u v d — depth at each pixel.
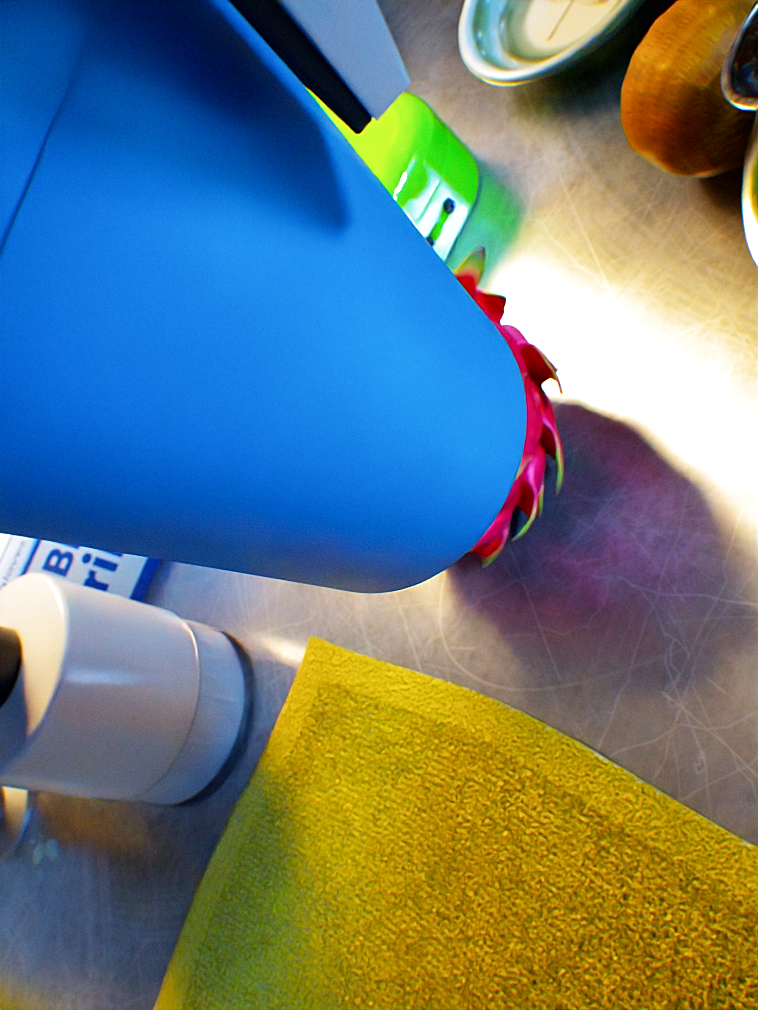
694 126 0.283
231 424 0.090
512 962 0.270
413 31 0.465
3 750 0.325
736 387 0.289
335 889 0.320
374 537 0.118
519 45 0.394
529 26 0.396
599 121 0.363
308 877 0.330
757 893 0.235
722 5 0.276
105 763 0.341
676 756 0.264
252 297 0.086
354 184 0.097
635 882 0.256
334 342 0.097
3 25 0.062
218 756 0.374
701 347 0.301
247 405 0.090
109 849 0.412
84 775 0.340
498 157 0.394
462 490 0.126
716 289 0.305
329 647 0.358
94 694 0.329
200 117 0.077
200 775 0.373
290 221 0.088
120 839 0.410
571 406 0.327
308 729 0.352
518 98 0.398
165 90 0.074
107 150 0.071
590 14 0.373
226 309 0.084
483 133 0.405
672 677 0.272
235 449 0.091
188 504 0.093
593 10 0.373
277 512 0.102
